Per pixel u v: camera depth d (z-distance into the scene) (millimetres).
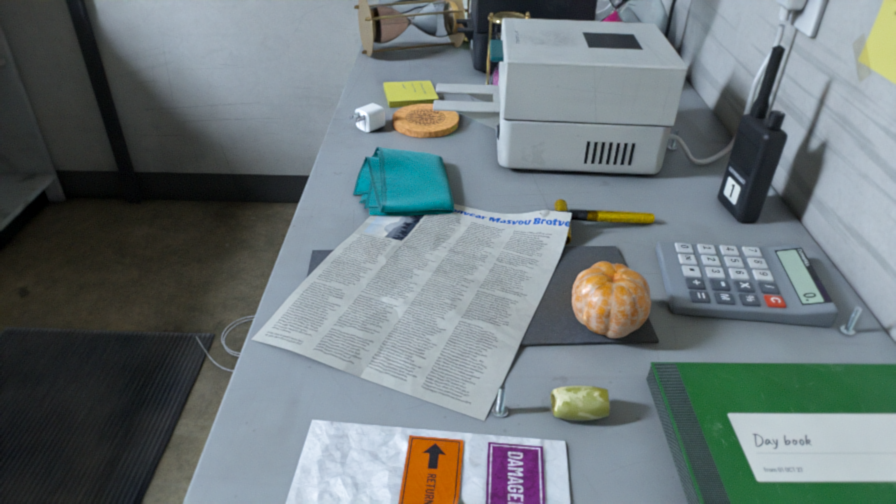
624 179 788
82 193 2156
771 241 682
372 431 468
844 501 405
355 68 1092
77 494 1245
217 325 1661
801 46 725
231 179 2112
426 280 611
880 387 486
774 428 453
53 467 1294
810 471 424
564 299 592
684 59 1097
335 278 611
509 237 675
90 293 1758
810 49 707
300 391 501
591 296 524
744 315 572
